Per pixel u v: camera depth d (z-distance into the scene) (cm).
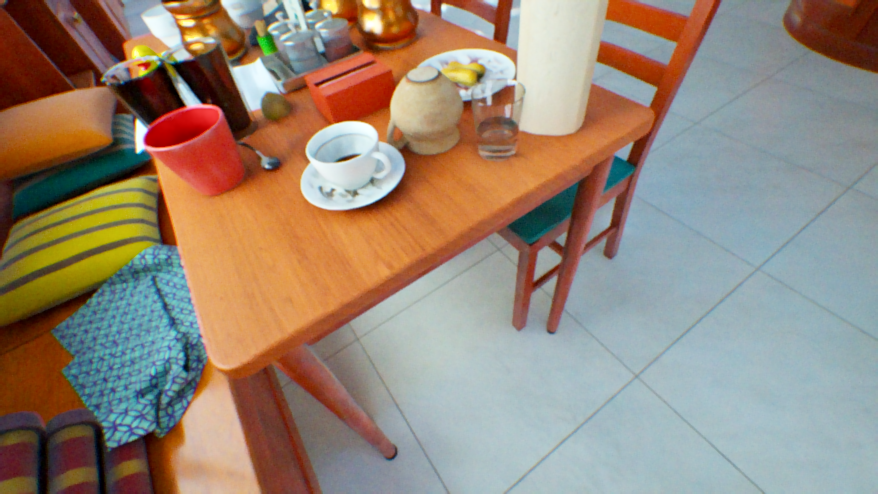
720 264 125.0
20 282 81.3
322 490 95.6
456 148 57.0
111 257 84.9
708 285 120.5
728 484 87.5
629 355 109.0
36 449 52.8
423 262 45.0
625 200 104.3
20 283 81.2
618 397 102.1
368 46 84.0
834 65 191.6
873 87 176.6
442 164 54.9
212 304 43.1
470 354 114.3
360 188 52.4
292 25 70.2
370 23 78.9
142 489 56.7
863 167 145.5
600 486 89.8
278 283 44.0
